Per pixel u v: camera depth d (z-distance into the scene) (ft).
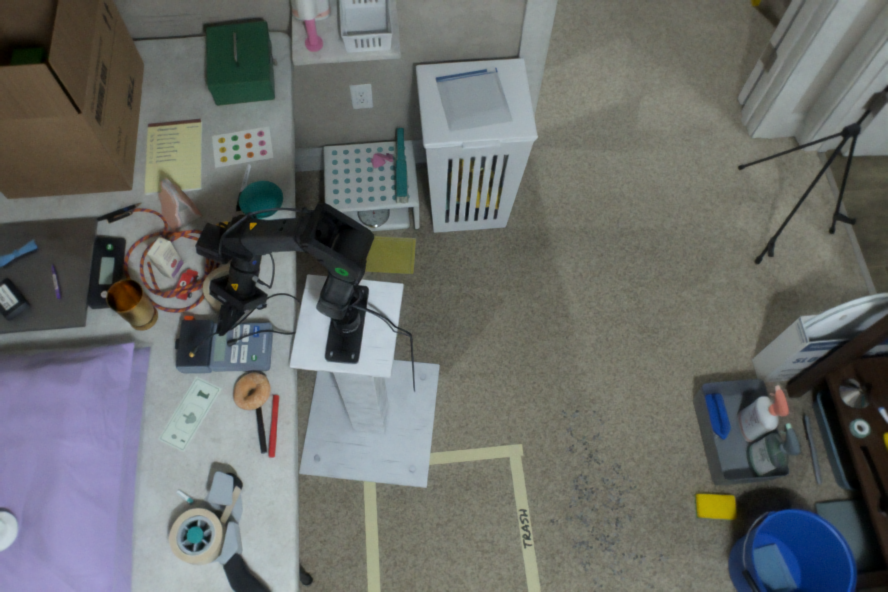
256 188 6.135
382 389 7.022
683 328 8.298
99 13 5.753
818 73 8.409
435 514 7.447
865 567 7.183
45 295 5.651
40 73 4.877
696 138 9.384
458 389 7.993
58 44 4.951
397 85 7.980
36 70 4.850
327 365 5.411
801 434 7.798
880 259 8.669
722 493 7.541
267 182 6.122
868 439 6.947
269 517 5.079
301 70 7.650
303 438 7.765
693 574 7.217
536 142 9.351
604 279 8.550
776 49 8.605
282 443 5.293
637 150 9.304
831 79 8.525
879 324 6.354
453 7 7.068
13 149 5.570
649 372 8.080
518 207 8.951
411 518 7.430
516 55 7.726
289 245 4.420
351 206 8.300
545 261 8.645
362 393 6.533
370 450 7.674
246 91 6.426
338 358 5.399
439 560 7.264
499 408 7.907
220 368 5.432
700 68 9.859
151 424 5.348
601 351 8.180
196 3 6.761
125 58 6.253
